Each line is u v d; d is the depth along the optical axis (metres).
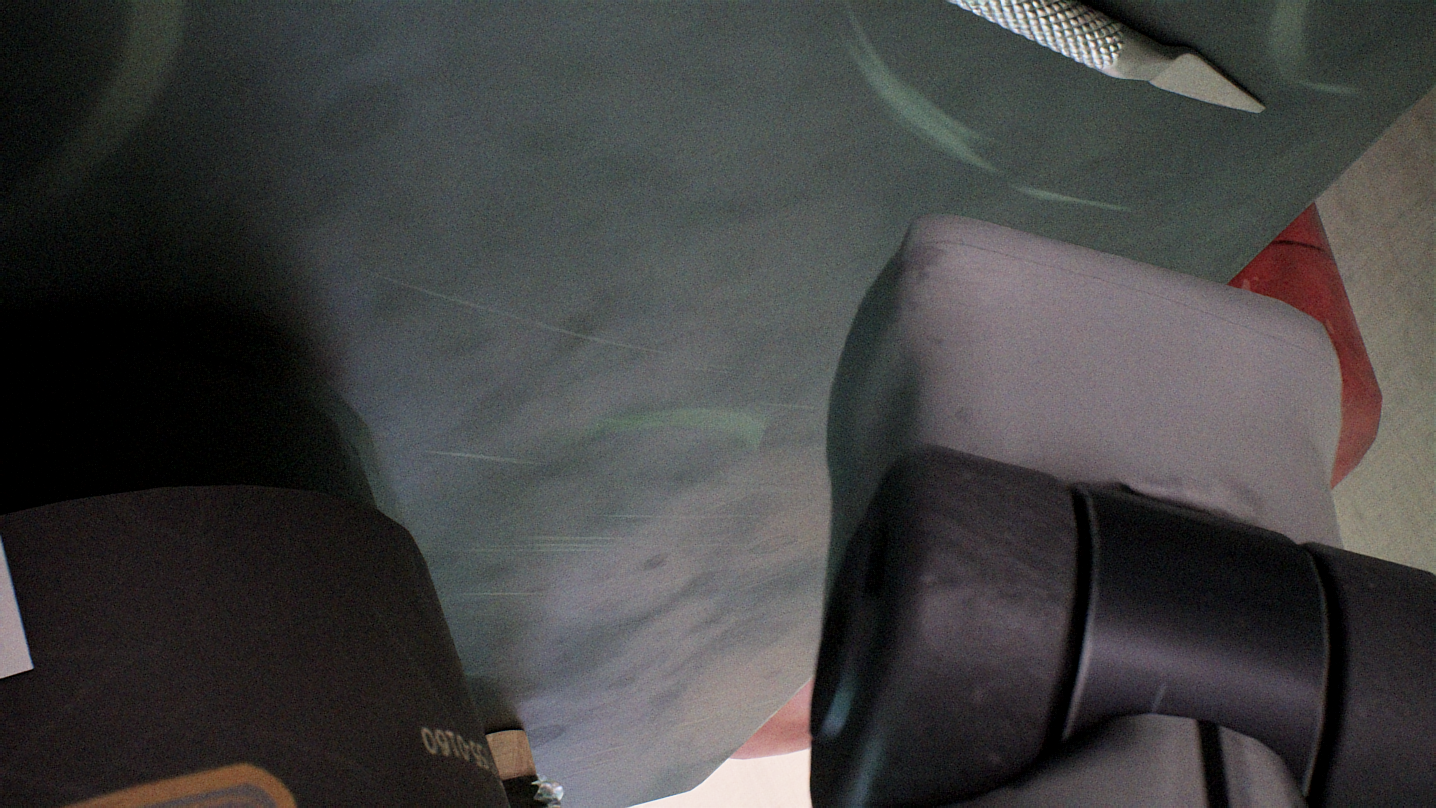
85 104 0.144
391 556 0.173
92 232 0.157
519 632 0.273
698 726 0.348
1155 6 0.190
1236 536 0.063
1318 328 0.081
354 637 0.161
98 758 0.143
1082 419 0.070
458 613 0.258
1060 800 0.057
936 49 0.182
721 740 0.362
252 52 0.146
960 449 0.070
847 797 0.060
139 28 0.139
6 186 0.148
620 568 0.266
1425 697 0.060
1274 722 0.059
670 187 0.185
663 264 0.197
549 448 0.225
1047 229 0.224
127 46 0.140
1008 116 0.198
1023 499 0.062
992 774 0.059
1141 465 0.068
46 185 0.150
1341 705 0.060
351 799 0.151
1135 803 0.055
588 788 0.356
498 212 0.177
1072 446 0.069
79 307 0.165
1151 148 0.217
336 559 0.165
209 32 0.142
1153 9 0.190
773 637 0.319
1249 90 0.213
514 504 0.234
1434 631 0.061
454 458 0.218
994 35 0.183
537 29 0.156
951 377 0.073
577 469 0.233
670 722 0.339
